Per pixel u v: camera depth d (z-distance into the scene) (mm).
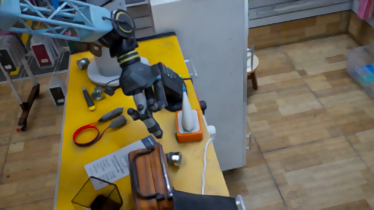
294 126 2505
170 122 1115
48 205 2207
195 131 1029
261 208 2053
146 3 2632
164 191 773
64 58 3458
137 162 841
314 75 2904
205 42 1587
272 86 2851
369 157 2247
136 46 944
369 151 2282
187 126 1018
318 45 3215
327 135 2415
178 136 1028
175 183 941
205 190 916
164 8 1450
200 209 661
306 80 2866
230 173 2257
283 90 2802
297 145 2375
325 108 2609
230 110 1877
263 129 2512
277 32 3190
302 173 2205
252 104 2715
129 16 941
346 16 3222
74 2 824
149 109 915
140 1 2628
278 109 2648
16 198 2270
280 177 2199
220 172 953
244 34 1602
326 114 2563
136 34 2941
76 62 1422
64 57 3472
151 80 956
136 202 761
